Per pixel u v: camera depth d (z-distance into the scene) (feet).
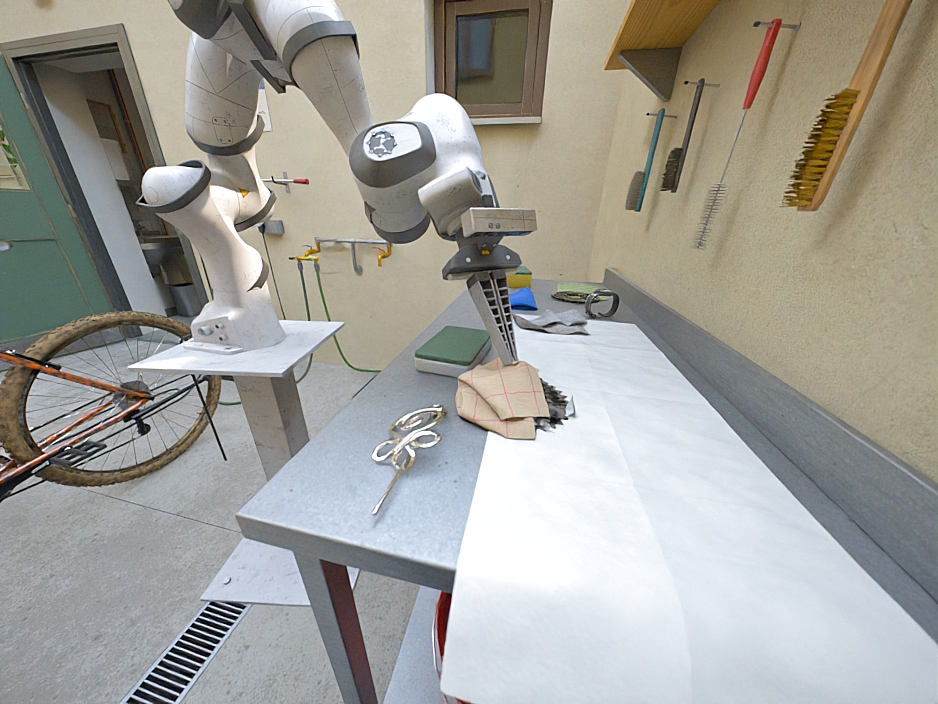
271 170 6.122
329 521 0.755
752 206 1.489
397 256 6.278
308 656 2.584
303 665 2.530
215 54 1.649
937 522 0.626
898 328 0.844
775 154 1.371
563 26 4.382
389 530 0.738
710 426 1.149
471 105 5.436
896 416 0.827
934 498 0.635
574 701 0.552
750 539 0.729
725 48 1.856
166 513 3.791
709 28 2.074
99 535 3.484
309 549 0.751
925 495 0.650
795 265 1.208
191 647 2.640
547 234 5.523
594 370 1.554
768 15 1.497
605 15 4.243
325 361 7.768
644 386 1.418
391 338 7.084
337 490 0.842
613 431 1.100
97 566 3.175
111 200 8.257
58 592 2.938
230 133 1.854
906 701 0.489
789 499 0.844
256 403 2.647
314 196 6.148
